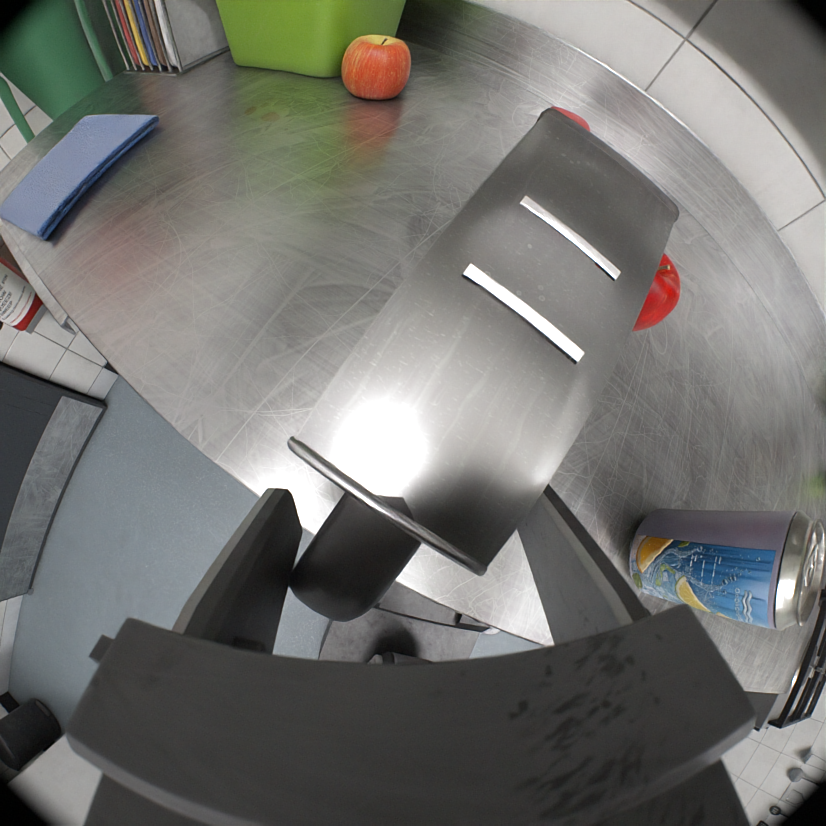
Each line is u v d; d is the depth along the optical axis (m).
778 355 0.311
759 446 0.246
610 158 0.105
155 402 0.148
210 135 0.196
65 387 0.677
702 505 0.205
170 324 0.159
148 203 0.172
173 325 0.159
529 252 0.091
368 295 0.186
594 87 0.256
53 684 0.496
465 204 0.091
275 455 0.157
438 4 0.228
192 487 0.906
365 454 0.078
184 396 0.153
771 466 0.247
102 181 0.167
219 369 0.160
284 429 0.160
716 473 0.217
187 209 0.177
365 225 0.197
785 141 0.139
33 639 0.534
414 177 0.217
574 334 0.089
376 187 0.207
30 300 0.373
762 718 0.203
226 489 0.930
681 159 0.266
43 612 0.600
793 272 0.248
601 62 0.219
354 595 0.072
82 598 0.688
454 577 0.159
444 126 0.244
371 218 0.200
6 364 0.420
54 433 0.649
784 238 0.236
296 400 0.165
